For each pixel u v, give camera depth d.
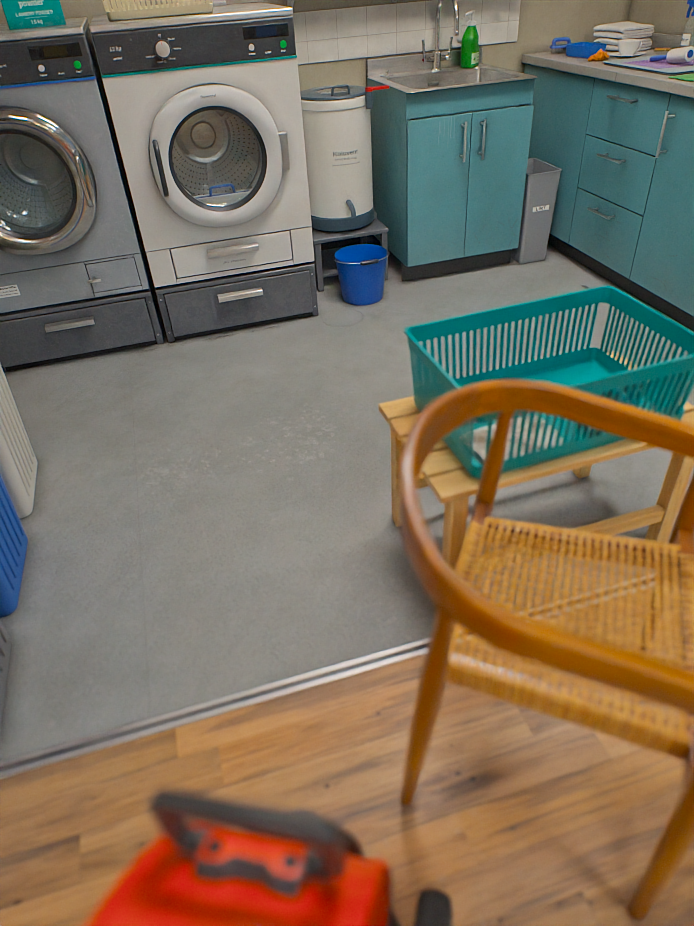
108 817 1.306
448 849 1.222
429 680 0.937
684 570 1.152
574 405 1.168
